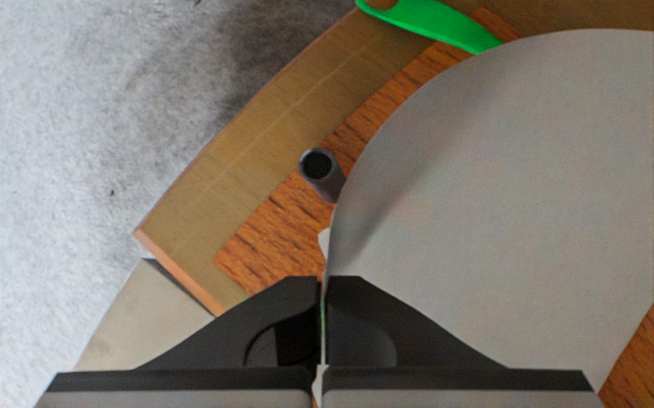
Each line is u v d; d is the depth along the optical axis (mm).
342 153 296
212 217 321
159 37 941
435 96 101
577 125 137
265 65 927
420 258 166
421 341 101
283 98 293
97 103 1006
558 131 137
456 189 144
